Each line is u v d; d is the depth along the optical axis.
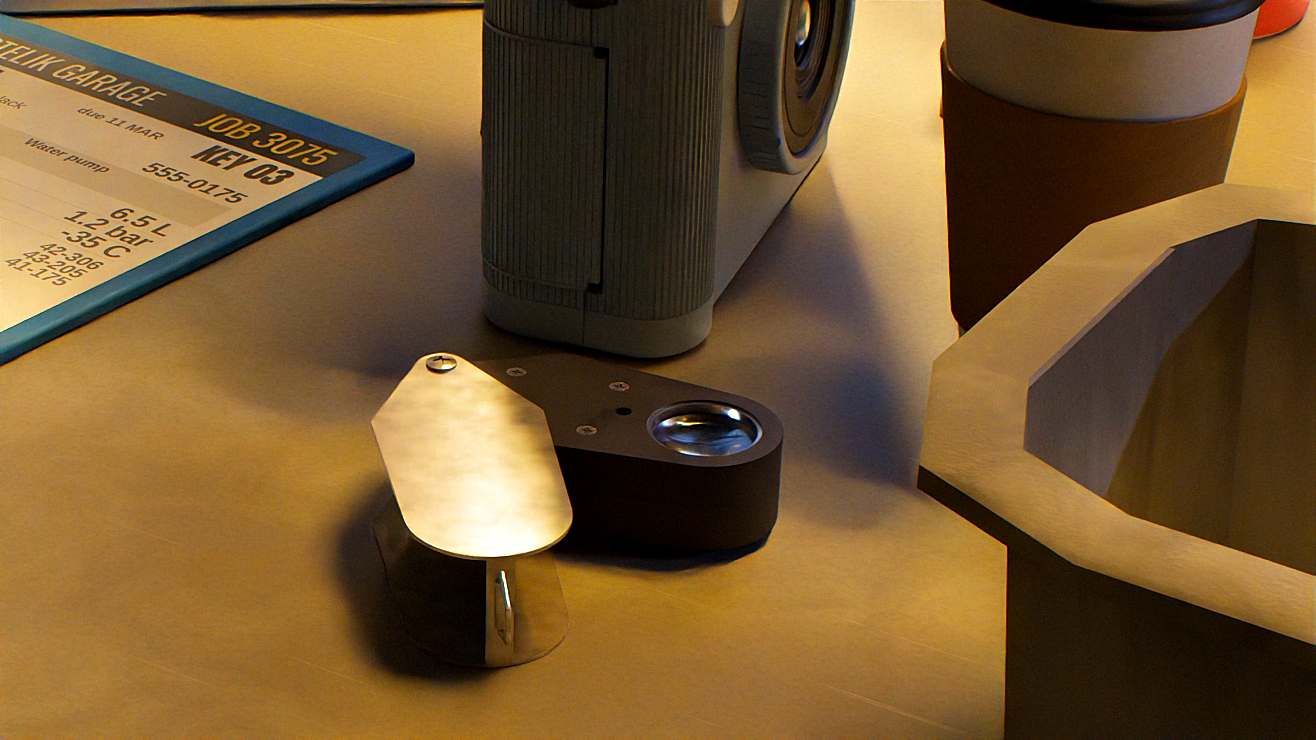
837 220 0.700
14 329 0.656
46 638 0.559
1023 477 0.440
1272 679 0.426
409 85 0.775
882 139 0.740
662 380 0.592
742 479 0.566
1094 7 0.553
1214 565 0.417
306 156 0.728
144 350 0.654
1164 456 0.523
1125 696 0.444
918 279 0.674
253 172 0.721
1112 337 0.490
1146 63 0.558
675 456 0.567
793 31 0.645
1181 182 0.575
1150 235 0.508
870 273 0.677
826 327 0.655
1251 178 0.718
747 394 0.630
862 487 0.596
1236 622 0.408
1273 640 0.405
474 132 0.748
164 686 0.544
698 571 0.572
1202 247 0.509
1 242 0.693
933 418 0.455
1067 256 0.502
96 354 0.653
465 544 0.537
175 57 0.796
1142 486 0.519
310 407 0.630
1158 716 0.442
